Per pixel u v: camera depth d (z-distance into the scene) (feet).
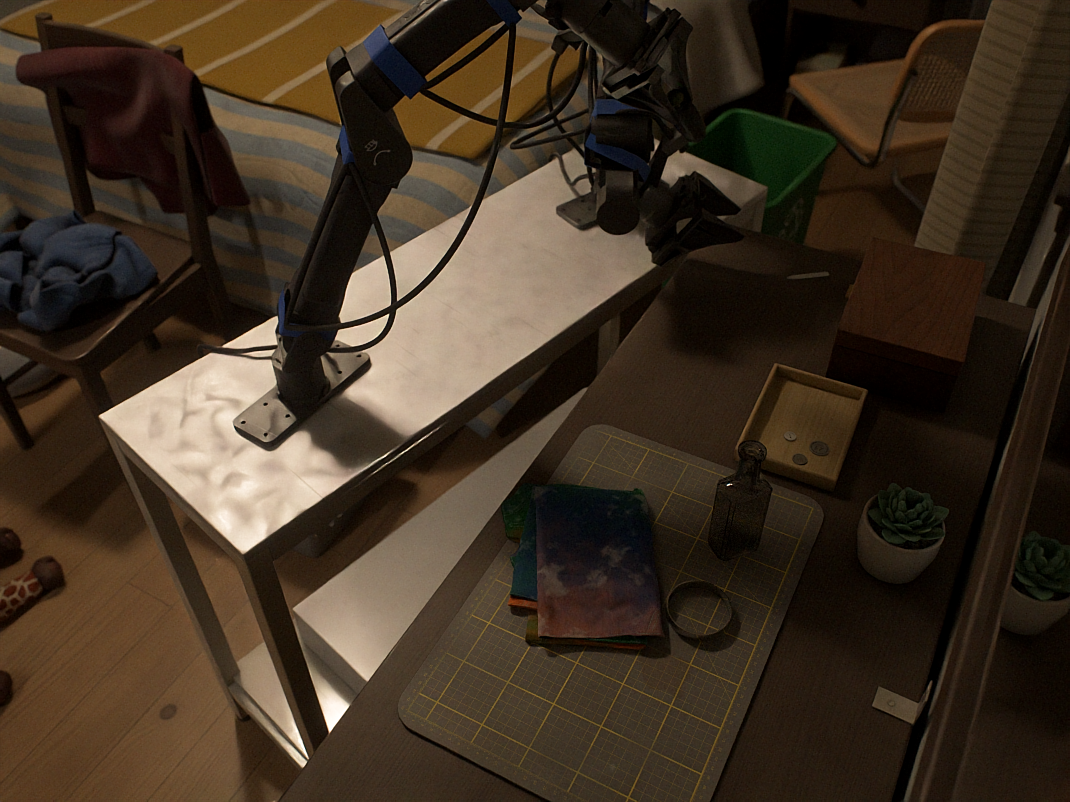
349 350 3.937
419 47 3.304
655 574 3.347
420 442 4.136
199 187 6.681
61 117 6.889
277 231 7.242
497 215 5.259
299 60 7.720
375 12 8.355
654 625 3.179
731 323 4.400
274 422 4.089
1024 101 4.409
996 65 4.606
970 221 4.850
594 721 3.000
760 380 4.123
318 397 4.173
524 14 8.480
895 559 3.235
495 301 4.715
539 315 4.632
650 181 4.321
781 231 7.563
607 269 4.889
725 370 4.172
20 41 8.139
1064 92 4.364
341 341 4.464
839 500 3.639
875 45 11.217
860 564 3.426
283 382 4.094
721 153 8.171
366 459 3.972
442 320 4.616
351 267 3.811
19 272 6.509
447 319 4.620
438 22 3.267
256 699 5.501
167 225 7.899
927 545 3.275
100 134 6.841
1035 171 4.653
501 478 6.237
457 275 4.872
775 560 3.430
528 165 6.775
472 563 3.455
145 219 8.009
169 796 5.606
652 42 3.364
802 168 8.005
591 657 3.161
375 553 5.819
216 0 8.631
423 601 5.566
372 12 8.356
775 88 10.885
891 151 8.008
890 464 3.766
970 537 3.894
